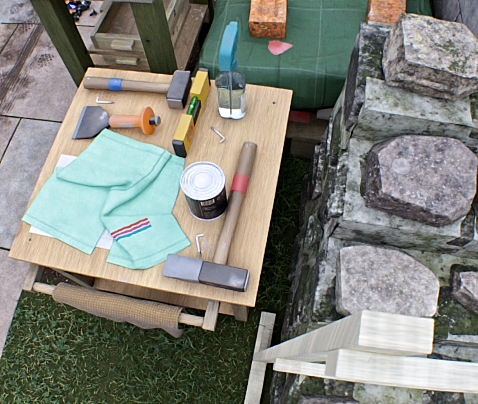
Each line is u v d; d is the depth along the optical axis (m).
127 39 1.276
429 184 0.679
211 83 1.057
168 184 0.936
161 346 1.284
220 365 1.256
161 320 0.861
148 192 0.929
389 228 0.736
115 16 1.399
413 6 1.264
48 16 1.084
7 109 1.683
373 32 0.785
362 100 0.745
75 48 1.221
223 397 1.213
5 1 1.996
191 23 1.505
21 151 1.591
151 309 0.862
